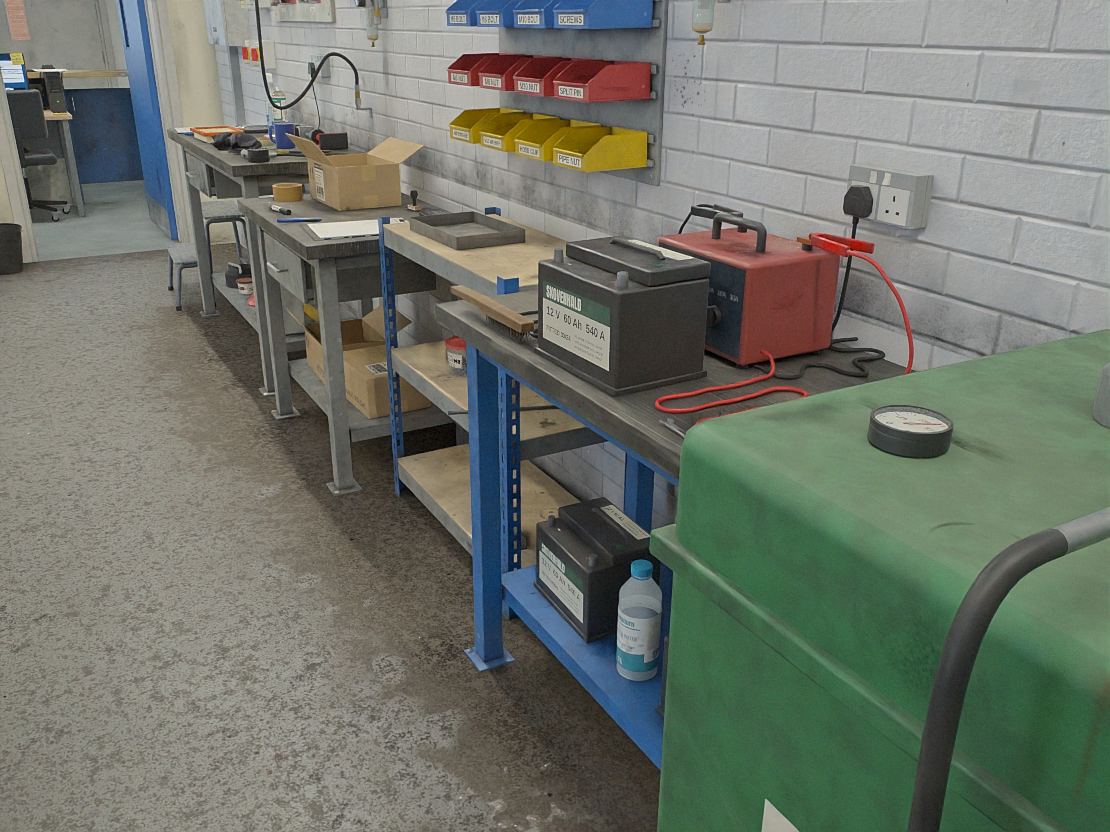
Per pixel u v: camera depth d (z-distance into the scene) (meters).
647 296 1.461
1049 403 1.010
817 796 0.873
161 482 3.117
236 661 2.252
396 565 2.653
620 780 1.908
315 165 3.316
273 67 4.838
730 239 1.713
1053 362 1.132
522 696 2.143
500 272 2.223
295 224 2.979
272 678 2.195
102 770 1.923
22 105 6.690
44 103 7.366
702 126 2.030
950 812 0.734
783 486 0.848
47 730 2.030
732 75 1.920
